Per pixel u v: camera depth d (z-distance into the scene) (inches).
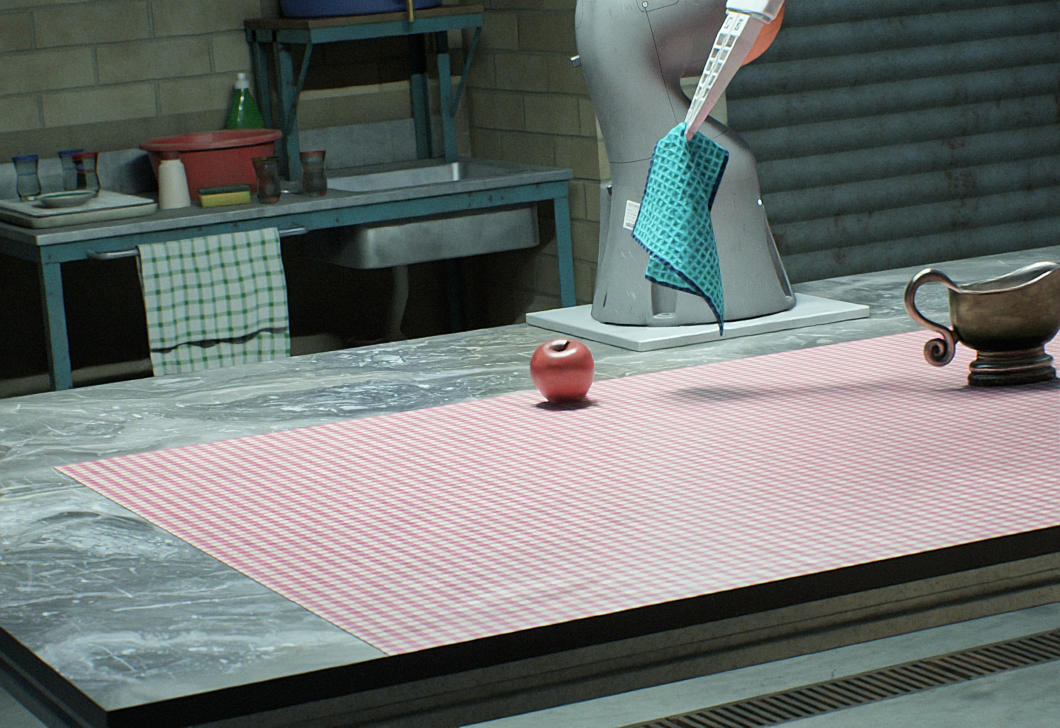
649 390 113.11
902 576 83.16
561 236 219.79
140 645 79.30
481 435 106.30
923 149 261.98
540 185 218.37
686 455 99.72
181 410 116.85
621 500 93.20
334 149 233.52
